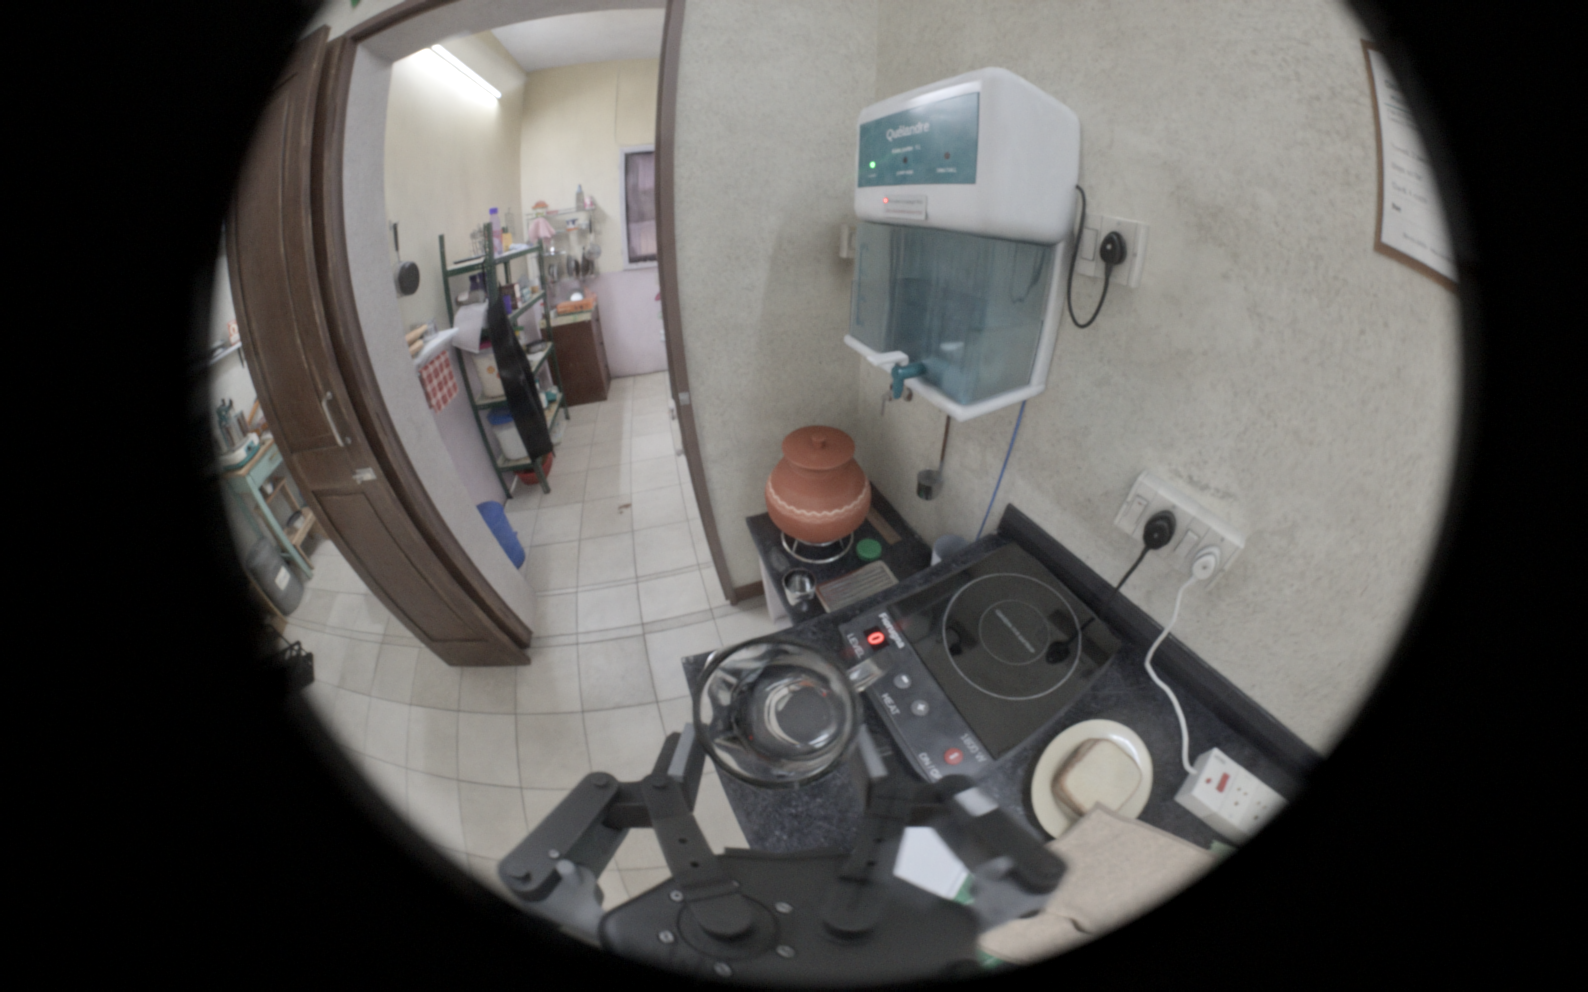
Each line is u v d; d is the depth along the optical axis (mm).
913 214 468
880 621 431
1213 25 149
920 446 895
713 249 791
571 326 2369
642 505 1725
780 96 710
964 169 371
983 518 714
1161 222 327
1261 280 220
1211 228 267
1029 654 356
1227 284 263
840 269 959
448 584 549
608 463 2001
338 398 298
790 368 1003
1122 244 353
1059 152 367
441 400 872
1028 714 275
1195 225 285
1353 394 116
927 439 865
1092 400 470
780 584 780
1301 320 178
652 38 1811
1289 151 141
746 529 1151
